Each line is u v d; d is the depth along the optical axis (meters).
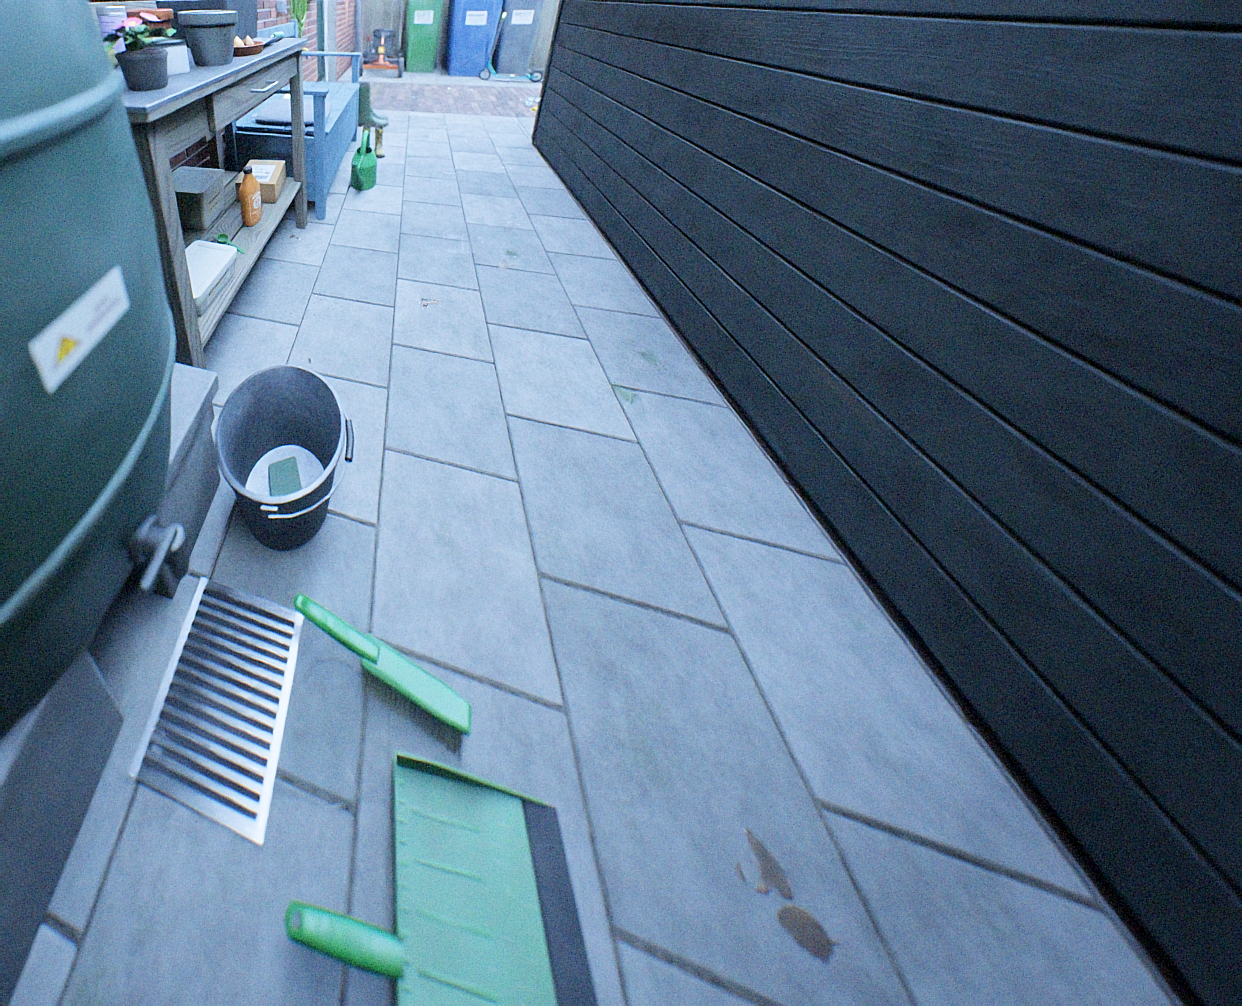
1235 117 0.410
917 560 0.624
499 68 4.871
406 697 0.557
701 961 0.426
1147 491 0.441
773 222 0.908
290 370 0.853
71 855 0.484
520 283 1.415
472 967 0.423
